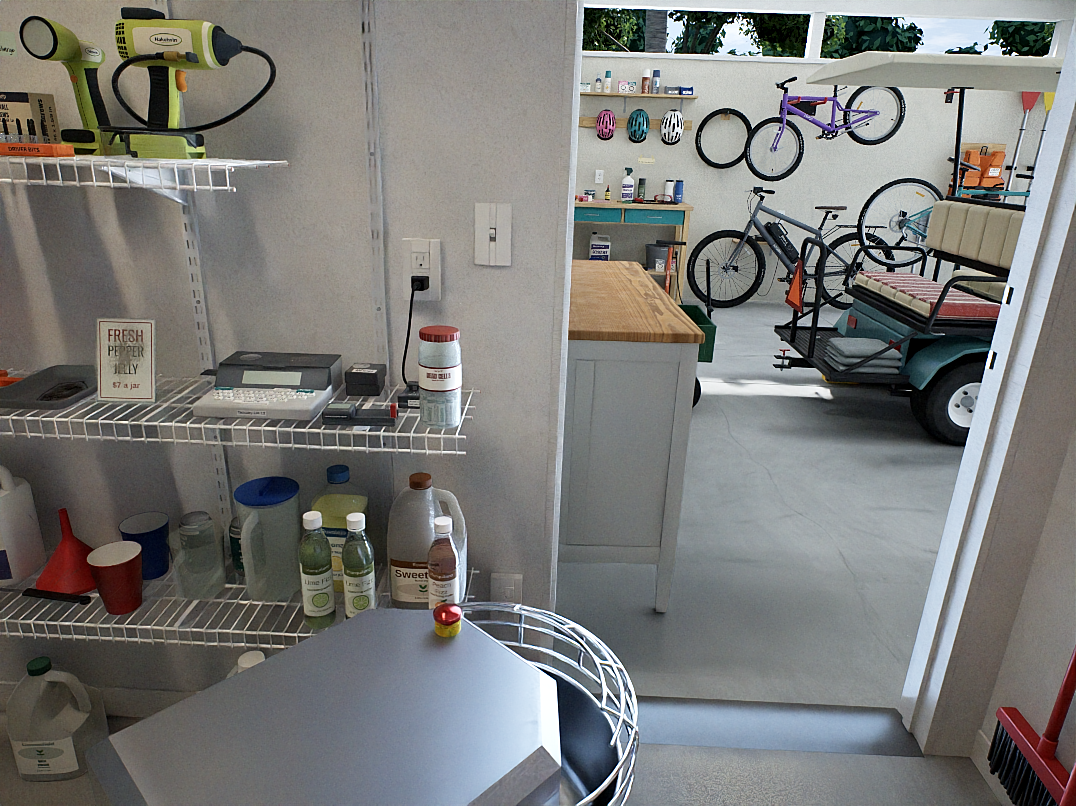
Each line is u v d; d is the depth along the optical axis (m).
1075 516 1.431
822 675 1.989
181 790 0.742
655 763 1.686
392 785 0.756
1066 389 1.419
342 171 1.322
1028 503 1.505
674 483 2.071
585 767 1.175
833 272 6.389
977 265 3.852
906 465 3.362
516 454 1.503
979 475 1.547
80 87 1.205
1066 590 1.448
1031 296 1.411
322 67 1.264
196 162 1.130
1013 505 1.507
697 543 2.634
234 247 1.375
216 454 1.511
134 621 1.678
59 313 1.431
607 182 6.606
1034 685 1.530
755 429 3.734
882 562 2.553
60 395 1.308
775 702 1.884
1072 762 1.412
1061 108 1.331
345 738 0.813
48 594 1.410
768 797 1.608
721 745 1.742
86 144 1.217
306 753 0.791
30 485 1.565
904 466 3.351
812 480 3.174
